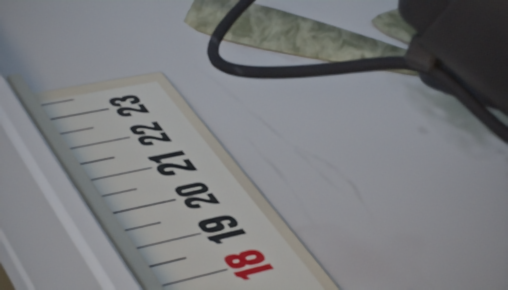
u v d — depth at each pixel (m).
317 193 0.610
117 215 0.559
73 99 0.627
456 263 0.582
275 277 0.542
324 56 0.710
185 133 0.618
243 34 0.715
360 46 0.725
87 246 0.461
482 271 0.581
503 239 0.603
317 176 0.621
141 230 0.553
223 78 0.680
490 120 0.345
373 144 0.651
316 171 0.624
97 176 0.579
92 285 0.457
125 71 0.670
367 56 0.717
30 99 0.597
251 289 0.533
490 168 0.651
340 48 0.719
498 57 0.320
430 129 0.672
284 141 0.641
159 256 0.541
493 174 0.647
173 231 0.556
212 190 0.585
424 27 0.335
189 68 0.683
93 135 0.605
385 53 0.723
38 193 0.492
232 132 0.640
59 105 0.621
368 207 0.607
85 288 0.464
